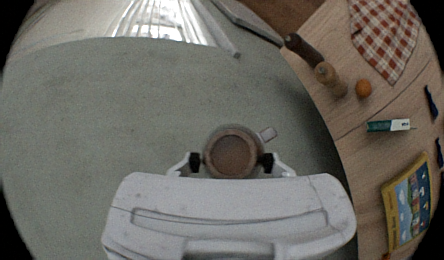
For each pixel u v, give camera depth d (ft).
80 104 0.649
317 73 0.767
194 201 0.323
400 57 0.385
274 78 2.087
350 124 0.976
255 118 1.378
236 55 1.769
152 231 0.243
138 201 0.309
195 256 0.219
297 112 1.927
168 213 0.290
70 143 0.530
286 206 0.294
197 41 1.859
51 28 0.594
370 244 0.551
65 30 0.798
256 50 2.375
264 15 4.302
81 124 0.614
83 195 0.469
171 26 2.592
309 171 1.438
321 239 0.178
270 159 0.488
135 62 1.024
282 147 1.378
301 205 0.289
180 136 0.935
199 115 1.086
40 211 0.214
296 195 0.317
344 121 1.028
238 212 0.295
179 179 0.384
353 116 0.945
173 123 0.953
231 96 1.365
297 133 1.653
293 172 0.419
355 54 0.812
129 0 1.784
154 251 0.203
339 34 0.888
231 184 0.367
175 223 0.276
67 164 0.475
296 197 0.312
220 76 1.441
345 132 1.024
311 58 1.016
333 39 0.962
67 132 0.537
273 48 3.093
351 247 1.257
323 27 1.009
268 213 0.285
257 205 0.307
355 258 1.187
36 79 0.404
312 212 0.269
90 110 0.681
